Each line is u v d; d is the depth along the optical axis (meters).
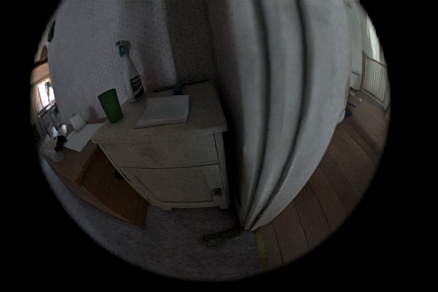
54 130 1.738
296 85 0.096
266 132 0.152
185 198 0.454
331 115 0.116
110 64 0.558
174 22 0.514
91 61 0.527
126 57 0.451
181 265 0.192
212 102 0.380
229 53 0.289
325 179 0.481
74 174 0.204
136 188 0.409
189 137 0.300
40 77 1.220
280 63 0.094
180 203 0.466
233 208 0.544
